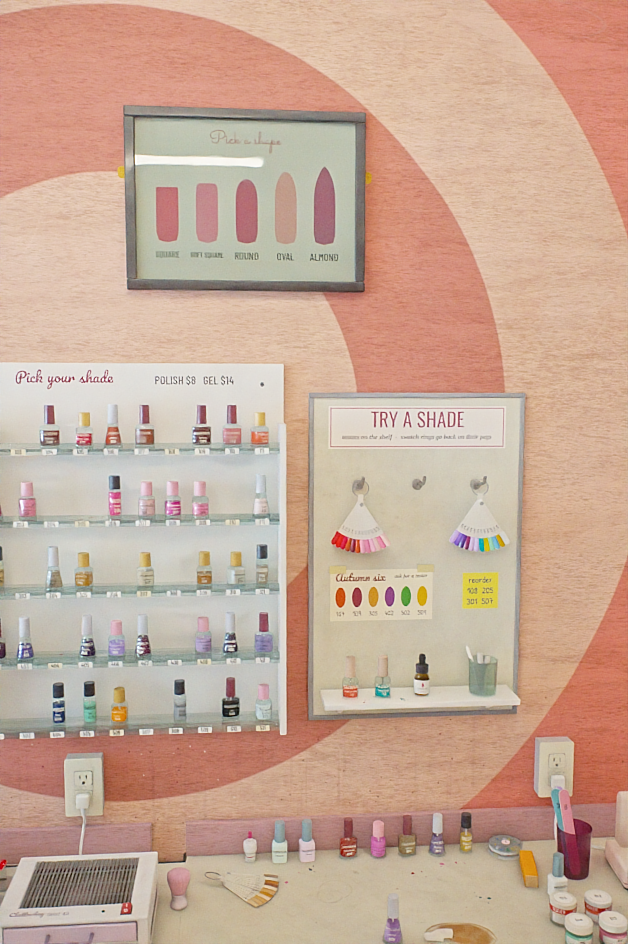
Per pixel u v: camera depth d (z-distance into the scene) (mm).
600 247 1797
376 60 1720
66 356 1723
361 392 1782
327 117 1705
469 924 1593
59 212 1695
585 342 1814
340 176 1728
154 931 1570
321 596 1802
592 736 1901
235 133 1702
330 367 1772
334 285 1738
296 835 1838
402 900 1667
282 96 1711
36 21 1657
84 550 1747
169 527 1758
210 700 1801
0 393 1703
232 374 1740
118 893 1533
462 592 1828
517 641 1847
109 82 1680
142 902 1506
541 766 1860
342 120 1708
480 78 1742
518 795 1899
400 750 1865
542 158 1768
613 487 1850
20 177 1682
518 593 1837
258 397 1749
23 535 1734
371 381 1782
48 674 1765
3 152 1675
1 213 1686
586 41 1753
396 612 1819
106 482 1738
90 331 1722
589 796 1915
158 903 1655
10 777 1795
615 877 1747
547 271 1792
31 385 1707
